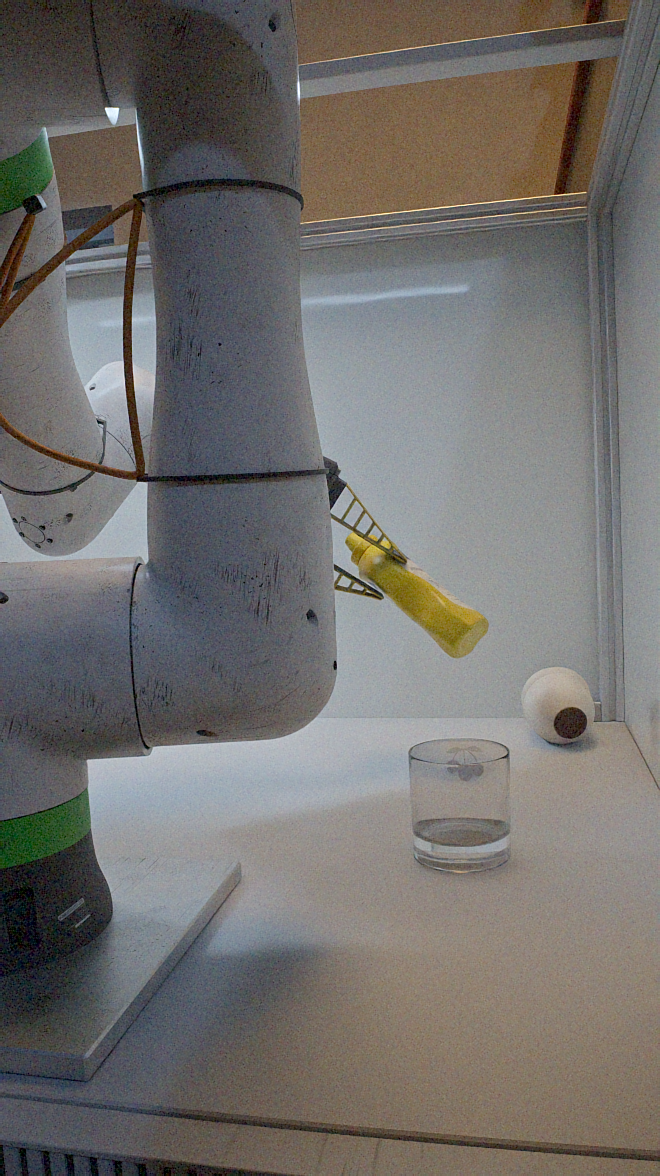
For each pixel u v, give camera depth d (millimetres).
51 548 857
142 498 1324
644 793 881
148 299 1297
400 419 1237
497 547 1225
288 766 1043
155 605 554
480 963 561
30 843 554
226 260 524
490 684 1242
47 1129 421
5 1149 416
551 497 1204
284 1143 406
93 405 879
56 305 678
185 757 1104
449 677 1253
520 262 1187
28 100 525
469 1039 478
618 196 1057
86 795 608
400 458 1242
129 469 883
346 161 2555
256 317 534
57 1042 465
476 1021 495
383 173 2538
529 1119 410
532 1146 394
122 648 537
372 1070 455
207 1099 436
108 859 728
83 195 2712
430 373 1224
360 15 2513
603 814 826
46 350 698
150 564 576
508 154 2470
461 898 659
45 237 625
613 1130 399
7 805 544
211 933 620
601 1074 441
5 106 528
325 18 2532
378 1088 440
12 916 556
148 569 577
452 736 1149
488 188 2488
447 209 1172
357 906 654
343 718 1283
